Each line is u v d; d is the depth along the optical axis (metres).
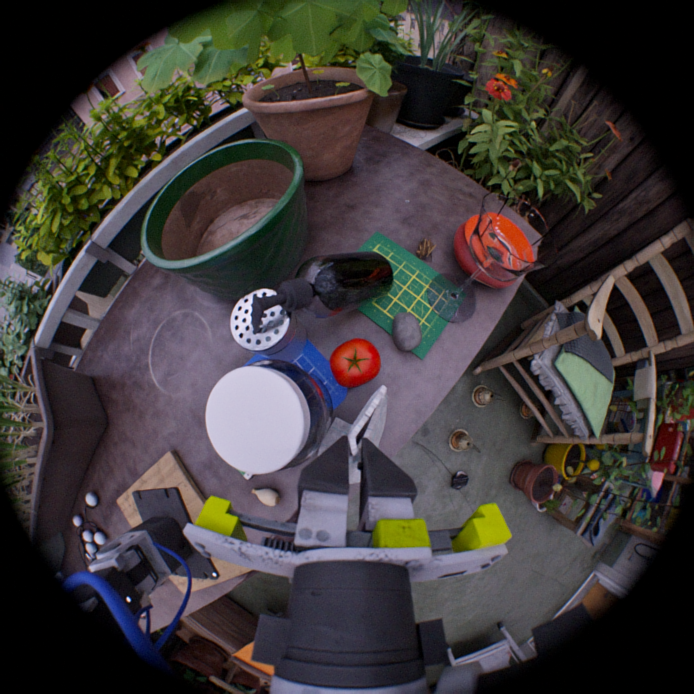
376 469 0.120
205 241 0.343
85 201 0.205
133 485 0.259
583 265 0.705
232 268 0.233
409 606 0.052
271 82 0.225
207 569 0.227
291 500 0.276
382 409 0.207
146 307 0.333
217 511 0.089
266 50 0.233
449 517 0.941
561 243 0.740
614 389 0.946
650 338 0.438
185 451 0.288
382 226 0.352
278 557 0.070
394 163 0.386
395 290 0.326
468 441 0.921
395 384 0.305
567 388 0.621
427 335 0.314
